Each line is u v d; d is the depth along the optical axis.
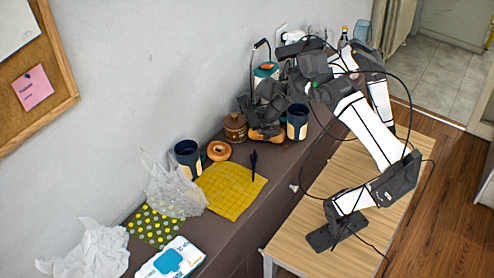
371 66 1.114
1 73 0.686
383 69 1.115
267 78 1.251
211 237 1.172
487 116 2.516
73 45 0.818
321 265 1.095
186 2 1.069
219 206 1.252
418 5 3.338
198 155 1.280
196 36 1.170
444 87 2.993
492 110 2.466
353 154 1.400
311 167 1.590
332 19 2.016
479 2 3.082
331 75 0.920
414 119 2.719
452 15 3.312
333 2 1.939
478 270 1.863
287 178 1.392
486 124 2.481
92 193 1.057
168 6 1.018
